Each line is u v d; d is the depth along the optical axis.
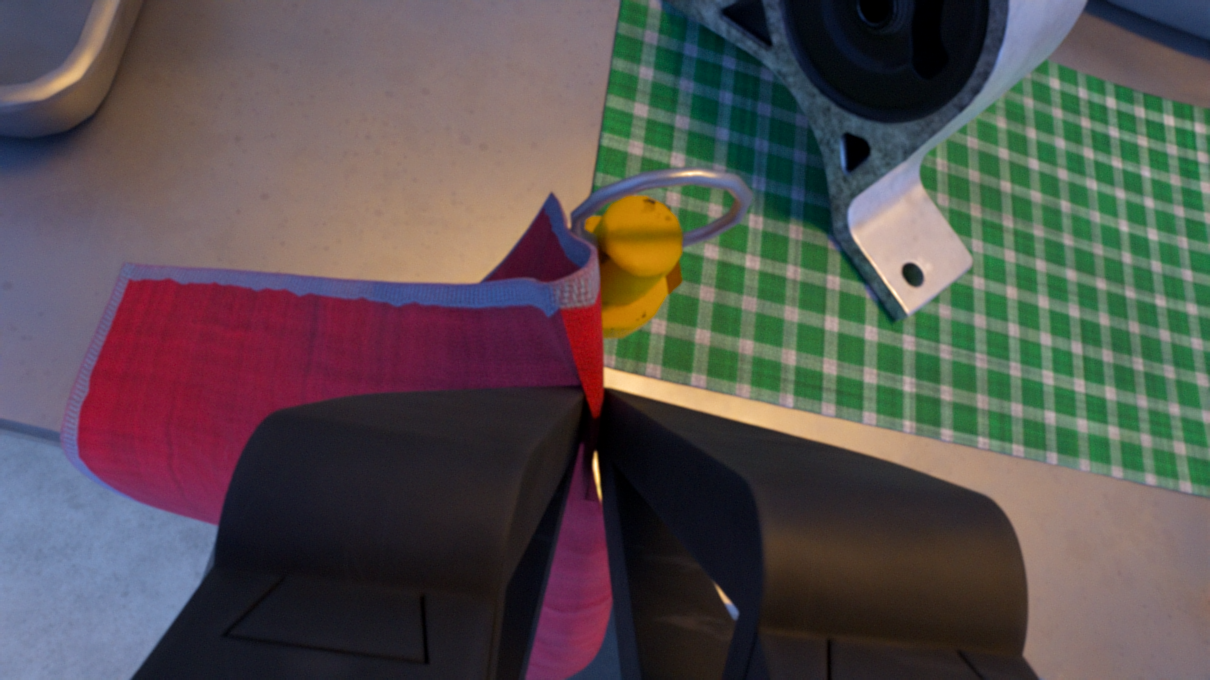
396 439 0.054
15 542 0.947
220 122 0.266
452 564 0.050
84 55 0.219
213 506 0.232
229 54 0.274
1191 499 0.341
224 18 0.277
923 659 0.051
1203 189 0.400
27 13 0.254
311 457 0.052
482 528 0.051
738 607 0.055
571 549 0.147
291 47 0.281
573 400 0.099
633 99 0.315
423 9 0.301
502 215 0.286
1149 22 0.429
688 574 0.096
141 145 0.256
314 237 0.264
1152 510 0.334
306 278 0.196
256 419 0.204
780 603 0.051
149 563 0.980
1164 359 0.359
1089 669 0.302
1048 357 0.339
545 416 0.078
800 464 0.065
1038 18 0.228
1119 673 0.305
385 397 0.072
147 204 0.252
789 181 0.325
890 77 0.263
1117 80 0.410
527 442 0.060
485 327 0.145
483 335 0.146
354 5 0.293
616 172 0.303
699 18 0.321
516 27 0.311
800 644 0.051
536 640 0.240
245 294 0.213
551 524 0.100
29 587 0.938
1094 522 0.323
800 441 0.080
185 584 0.985
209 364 0.215
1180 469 0.342
